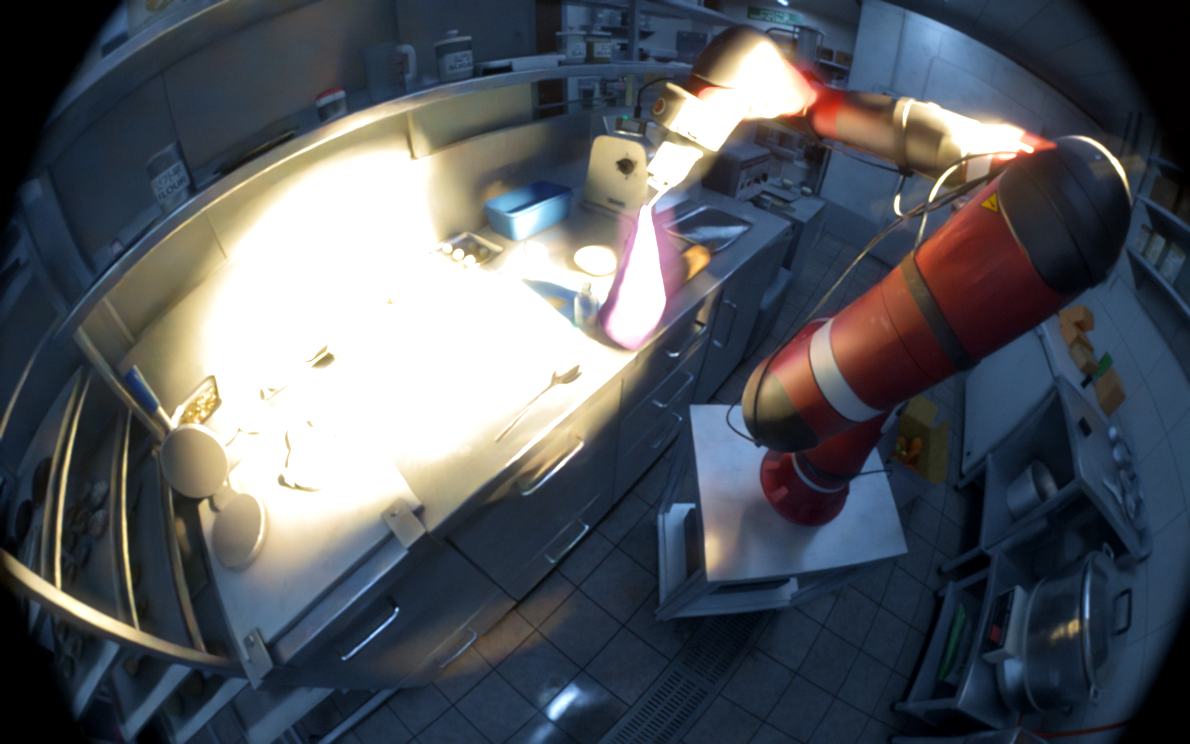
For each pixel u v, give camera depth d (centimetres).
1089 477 47.1
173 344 46.3
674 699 96.3
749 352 176.5
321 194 66.5
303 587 39.2
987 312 16.6
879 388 27.0
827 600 114.2
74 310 15.0
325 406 59.7
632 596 119.5
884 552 60.9
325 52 44.1
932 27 112.3
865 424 50.2
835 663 98.2
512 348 71.6
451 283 85.9
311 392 64.2
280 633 34.5
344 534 45.3
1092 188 6.2
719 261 93.5
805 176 317.0
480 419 61.4
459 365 67.3
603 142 93.4
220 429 51.7
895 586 113.5
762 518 67.6
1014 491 97.2
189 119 28.6
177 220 28.3
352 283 82.0
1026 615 51.2
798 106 36.4
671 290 79.2
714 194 125.1
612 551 130.1
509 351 71.1
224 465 42.9
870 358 26.5
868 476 72.4
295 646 34.8
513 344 72.3
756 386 42.8
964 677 57.5
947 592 98.4
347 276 79.8
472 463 56.2
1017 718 37.4
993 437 120.8
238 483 47.2
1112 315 72.2
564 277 86.5
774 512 68.3
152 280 38.7
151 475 45.2
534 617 114.0
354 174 70.4
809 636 106.4
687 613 103.5
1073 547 68.4
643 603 118.1
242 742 57.1
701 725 89.7
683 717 92.0
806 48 117.2
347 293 82.2
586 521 111.8
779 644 105.8
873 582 116.2
